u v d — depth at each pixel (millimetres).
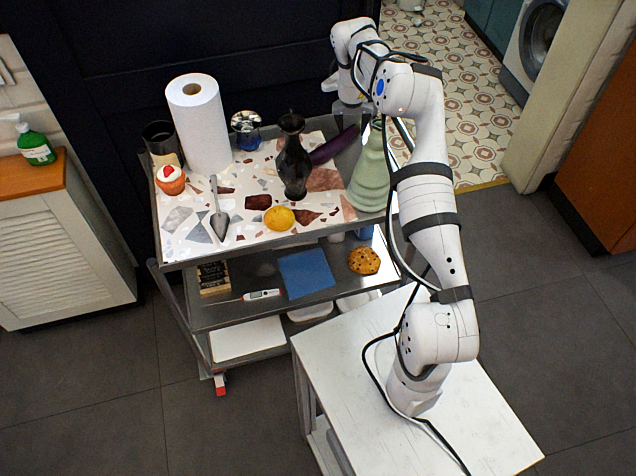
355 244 1588
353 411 950
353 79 932
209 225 1198
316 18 1288
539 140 2118
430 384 793
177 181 1216
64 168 1395
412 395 847
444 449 904
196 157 1243
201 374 1707
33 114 1339
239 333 1730
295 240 1184
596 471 1643
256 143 1320
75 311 1862
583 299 2023
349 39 1066
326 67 1407
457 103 2756
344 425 934
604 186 1978
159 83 1303
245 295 1464
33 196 1367
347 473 1417
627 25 1675
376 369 998
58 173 1375
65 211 1444
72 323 1979
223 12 1208
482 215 2286
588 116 2019
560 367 1854
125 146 1448
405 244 2193
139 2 1135
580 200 2132
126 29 1176
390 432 926
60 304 1805
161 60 1263
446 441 909
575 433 1714
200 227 1195
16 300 1720
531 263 2128
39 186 1347
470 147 2550
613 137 1877
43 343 1930
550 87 1976
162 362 1880
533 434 1714
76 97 1270
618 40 1713
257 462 1668
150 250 1846
